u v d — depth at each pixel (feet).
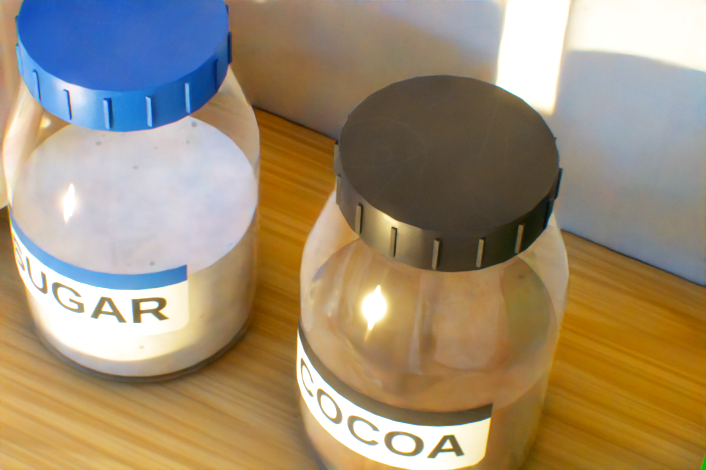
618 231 2.236
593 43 2.048
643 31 2.002
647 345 2.149
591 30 2.037
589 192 2.213
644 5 1.977
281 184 2.295
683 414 2.085
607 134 2.133
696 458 2.046
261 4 2.264
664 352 2.143
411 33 2.174
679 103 2.048
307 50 2.281
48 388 2.074
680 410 2.089
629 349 2.144
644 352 2.142
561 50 2.079
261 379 2.094
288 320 2.153
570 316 2.173
